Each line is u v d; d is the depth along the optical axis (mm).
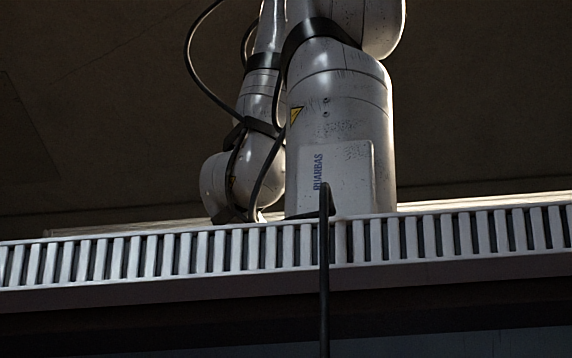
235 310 934
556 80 3258
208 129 3432
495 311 915
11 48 3189
